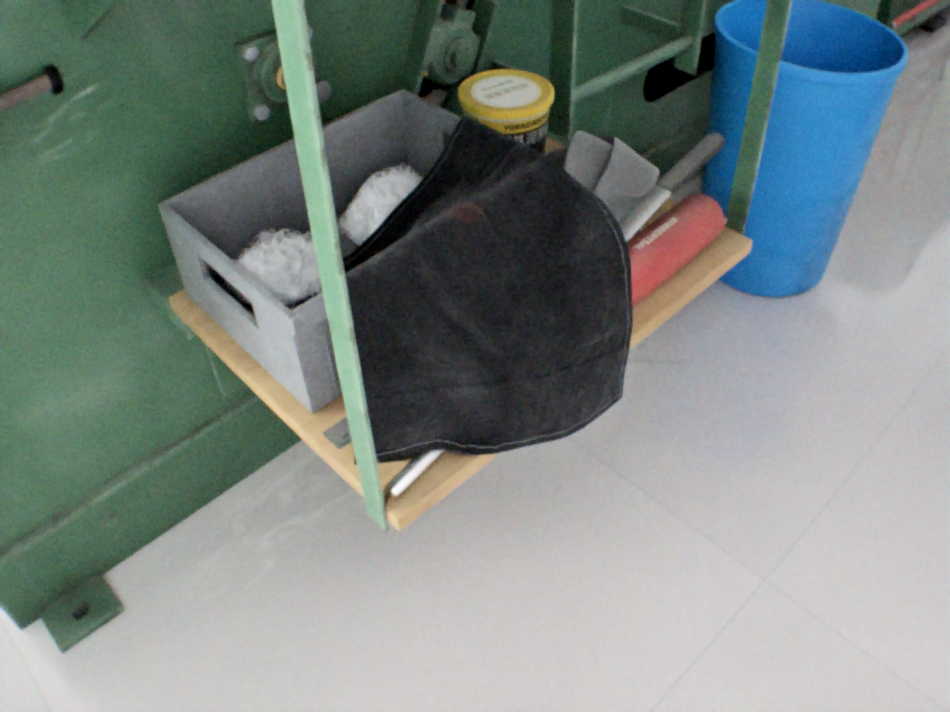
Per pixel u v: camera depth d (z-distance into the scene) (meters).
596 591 1.065
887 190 1.743
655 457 1.223
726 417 1.277
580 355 0.751
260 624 1.031
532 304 0.745
